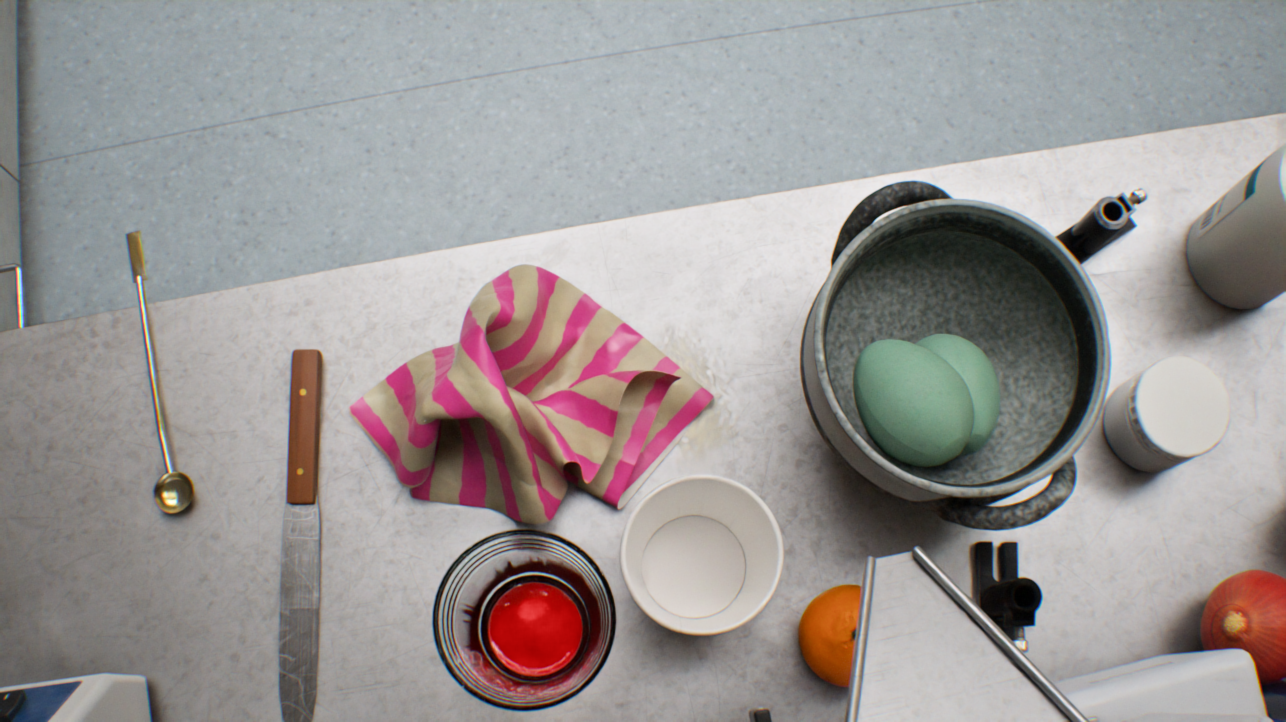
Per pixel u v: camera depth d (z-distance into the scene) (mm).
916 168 1830
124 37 1882
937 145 1840
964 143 1842
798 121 1848
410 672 764
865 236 708
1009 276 765
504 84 1860
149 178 1817
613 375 788
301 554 778
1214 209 804
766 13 1897
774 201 849
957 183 855
